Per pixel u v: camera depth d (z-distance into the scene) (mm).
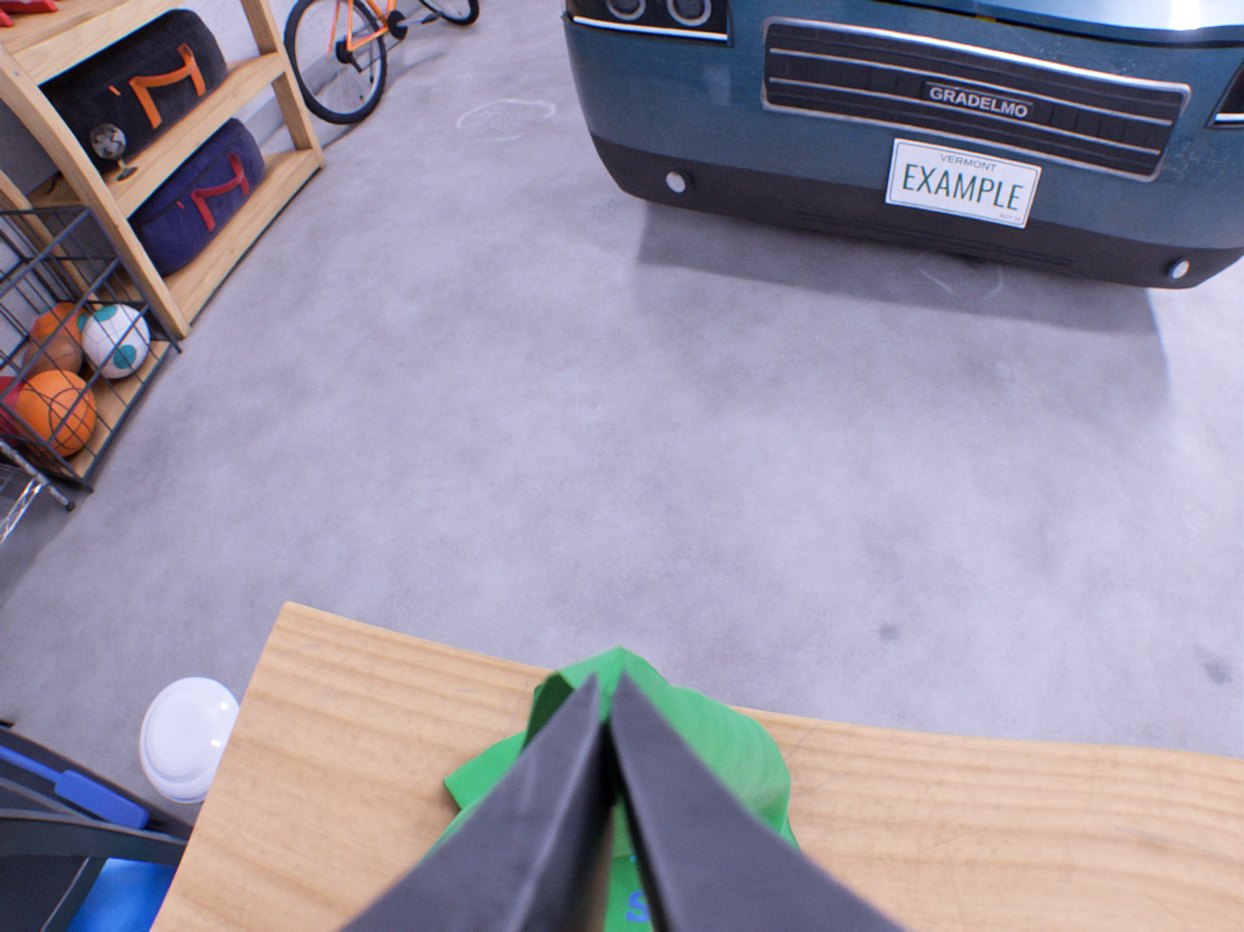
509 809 64
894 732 295
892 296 1738
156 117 1655
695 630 1276
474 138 2391
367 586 1380
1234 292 1689
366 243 2068
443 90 2694
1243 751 989
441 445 1574
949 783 277
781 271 1819
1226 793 250
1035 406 1499
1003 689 1139
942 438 1471
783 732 301
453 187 2200
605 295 1814
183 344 1899
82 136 1506
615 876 255
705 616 1290
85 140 1516
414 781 300
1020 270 1776
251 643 1317
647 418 1568
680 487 1458
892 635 1230
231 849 278
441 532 1441
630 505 1443
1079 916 231
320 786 298
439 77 2791
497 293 1858
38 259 1321
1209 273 1314
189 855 276
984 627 1214
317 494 1524
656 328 1728
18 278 1282
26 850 537
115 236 1589
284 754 308
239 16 2276
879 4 1072
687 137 1409
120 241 1602
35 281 1732
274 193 2181
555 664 1259
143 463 1634
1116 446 1412
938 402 1529
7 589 1429
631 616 1303
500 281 1886
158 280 1753
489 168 2248
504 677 328
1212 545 1233
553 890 57
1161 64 975
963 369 1580
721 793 64
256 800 294
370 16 2516
